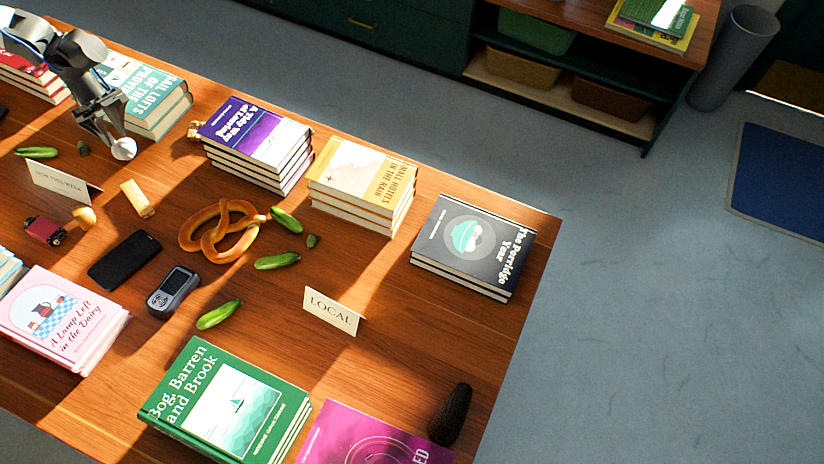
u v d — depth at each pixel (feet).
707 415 6.080
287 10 8.723
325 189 3.983
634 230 7.331
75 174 4.279
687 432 5.970
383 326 3.764
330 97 8.291
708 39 6.691
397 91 8.439
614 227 7.338
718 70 7.930
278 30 9.016
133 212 4.128
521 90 8.126
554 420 5.956
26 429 5.608
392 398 3.511
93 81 3.750
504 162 7.819
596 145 8.091
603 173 7.818
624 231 7.313
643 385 6.218
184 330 3.669
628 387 6.196
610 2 6.966
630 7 6.710
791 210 7.646
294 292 3.860
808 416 6.139
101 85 3.891
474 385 3.586
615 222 7.382
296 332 3.706
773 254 7.257
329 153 4.043
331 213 4.211
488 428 5.872
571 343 6.434
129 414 3.370
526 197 7.516
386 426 3.039
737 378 6.325
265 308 3.784
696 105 8.543
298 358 3.613
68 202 4.142
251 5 9.251
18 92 4.688
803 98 8.576
